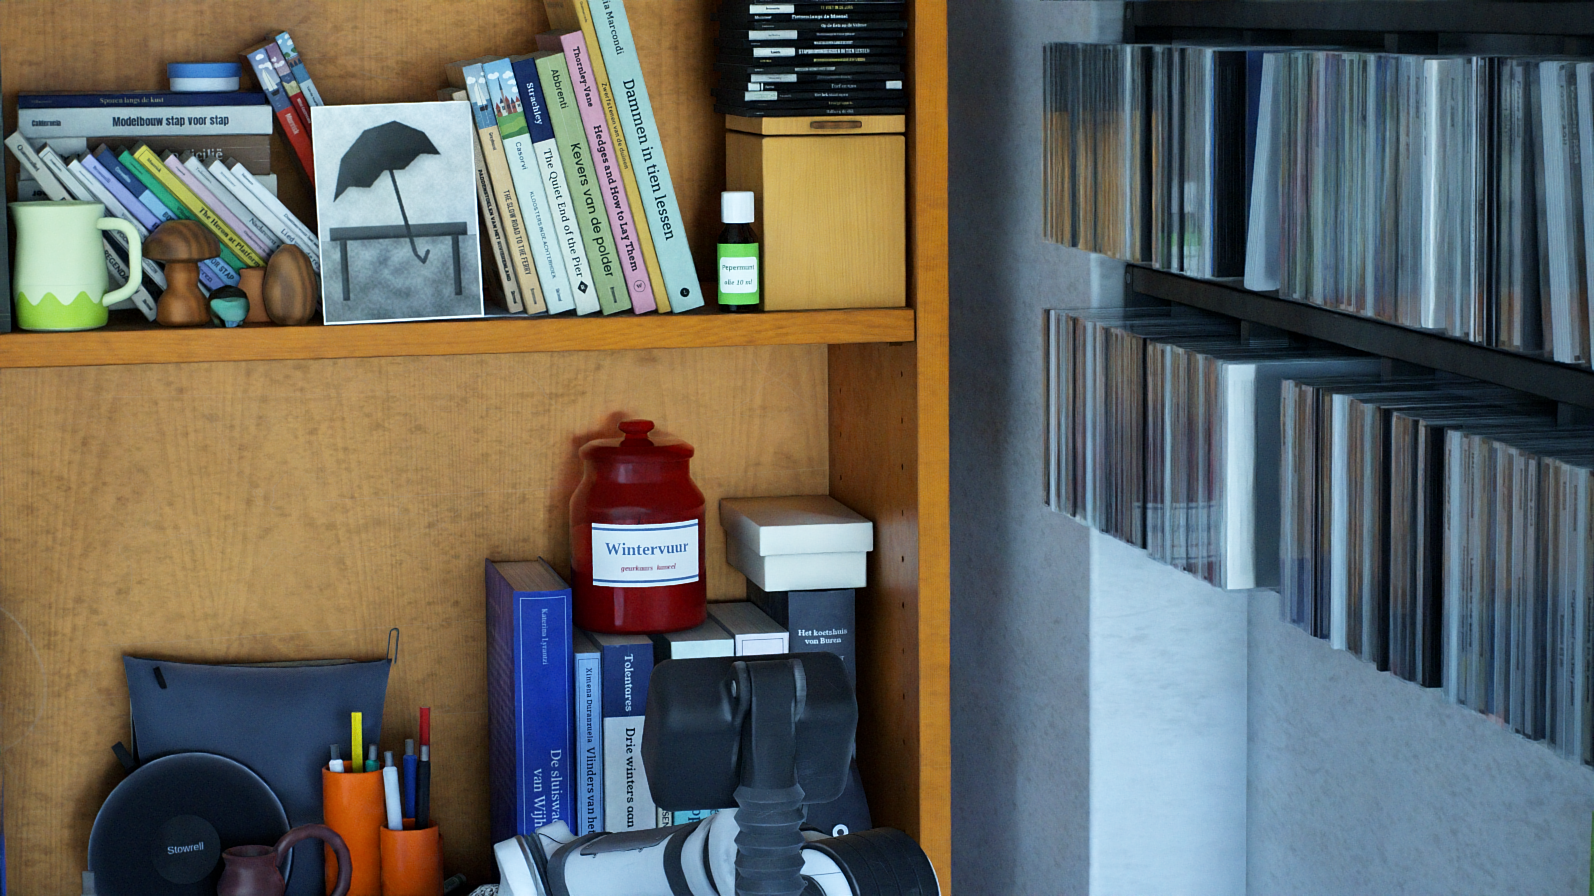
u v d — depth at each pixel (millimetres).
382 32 2623
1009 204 2499
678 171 2680
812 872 1869
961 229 2629
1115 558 2339
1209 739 2367
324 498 2654
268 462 2643
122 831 2507
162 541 2634
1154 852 2369
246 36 2603
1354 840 2184
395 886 2484
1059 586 2411
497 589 2615
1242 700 2369
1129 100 2092
